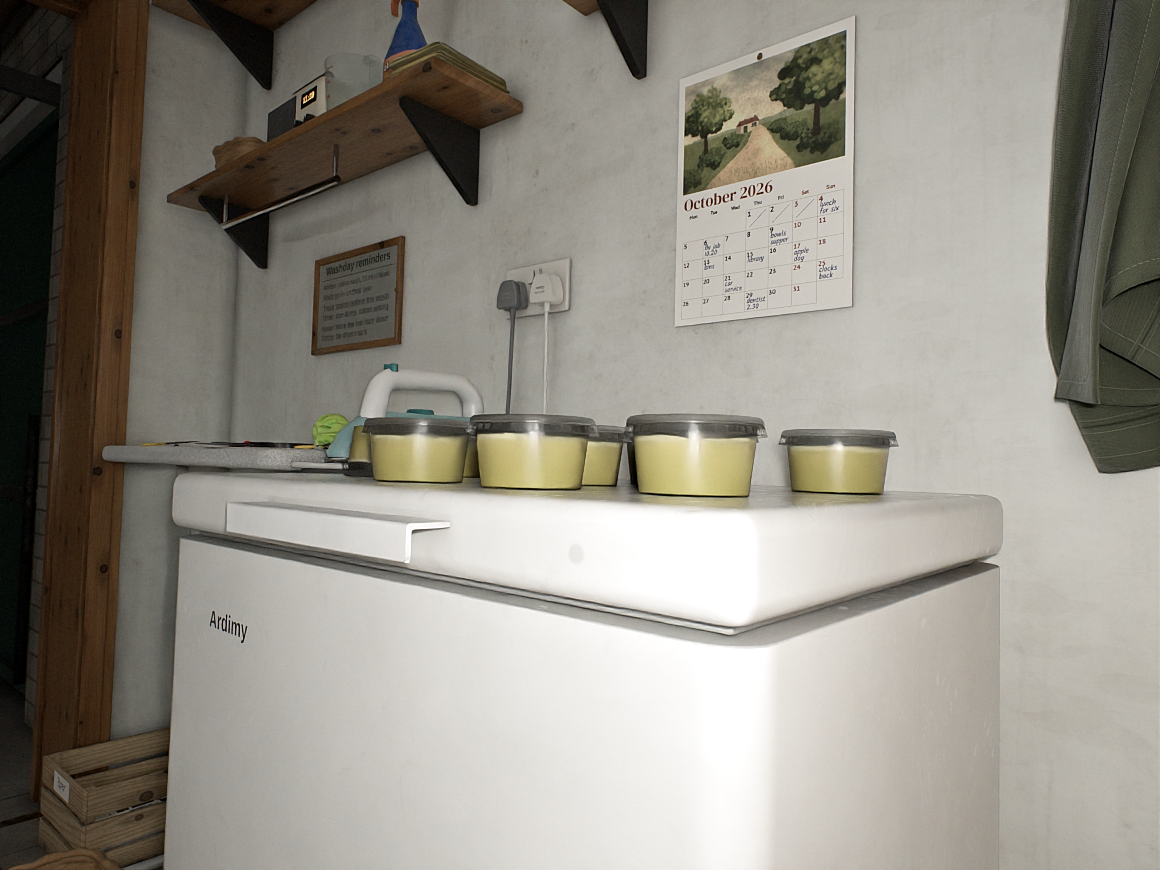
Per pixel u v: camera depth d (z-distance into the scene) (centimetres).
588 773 40.9
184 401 194.2
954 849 59.0
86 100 192.7
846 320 94.4
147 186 188.1
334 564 60.5
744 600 35.5
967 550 62.6
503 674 45.5
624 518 39.9
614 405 117.7
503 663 45.6
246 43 192.1
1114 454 71.0
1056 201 69.4
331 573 58.3
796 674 38.8
